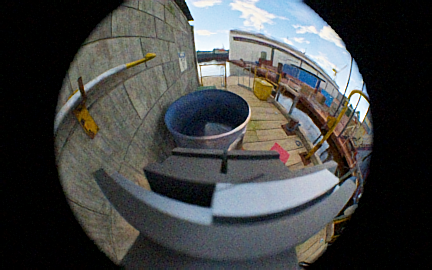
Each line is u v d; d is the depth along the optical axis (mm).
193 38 1430
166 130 673
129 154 284
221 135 399
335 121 518
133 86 290
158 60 452
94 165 103
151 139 466
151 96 456
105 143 164
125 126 270
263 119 2113
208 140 401
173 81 780
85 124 76
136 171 313
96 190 81
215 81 5365
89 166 82
